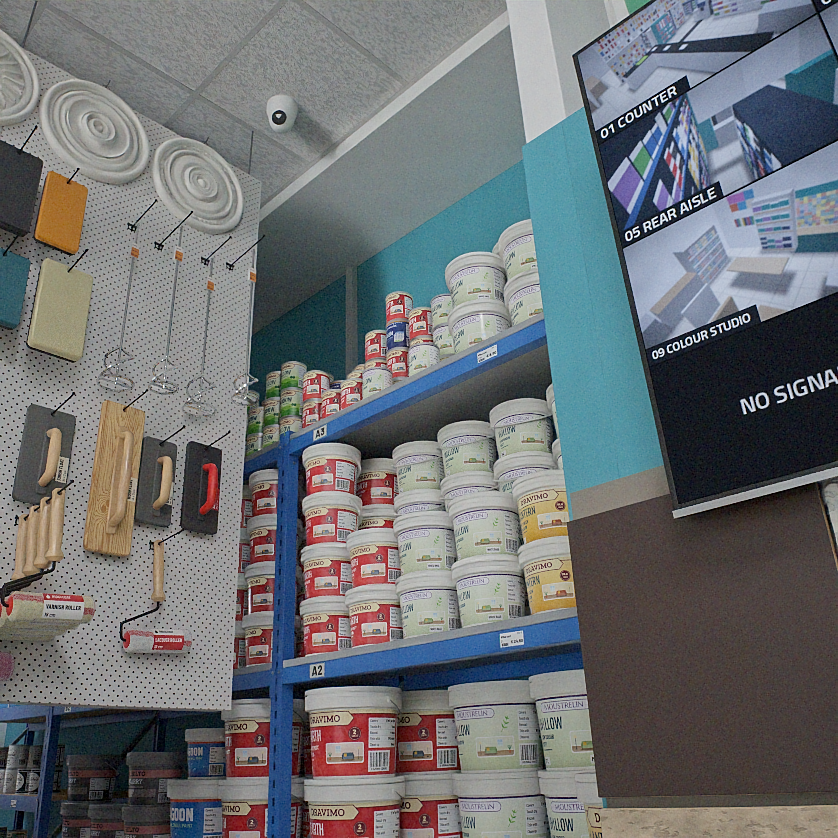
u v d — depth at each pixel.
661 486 1.120
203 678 2.133
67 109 2.375
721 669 0.957
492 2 2.600
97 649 1.943
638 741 1.007
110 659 1.960
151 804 2.850
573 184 1.415
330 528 2.462
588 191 1.384
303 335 4.041
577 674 2.005
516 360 2.215
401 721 2.397
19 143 2.238
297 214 3.476
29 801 3.410
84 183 2.365
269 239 3.633
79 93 2.426
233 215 2.783
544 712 2.052
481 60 2.734
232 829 2.364
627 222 1.159
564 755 1.971
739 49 1.082
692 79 1.128
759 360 0.971
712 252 1.049
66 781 4.585
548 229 1.429
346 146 3.143
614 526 1.124
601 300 1.295
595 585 1.119
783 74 1.026
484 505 2.001
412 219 3.541
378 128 3.018
